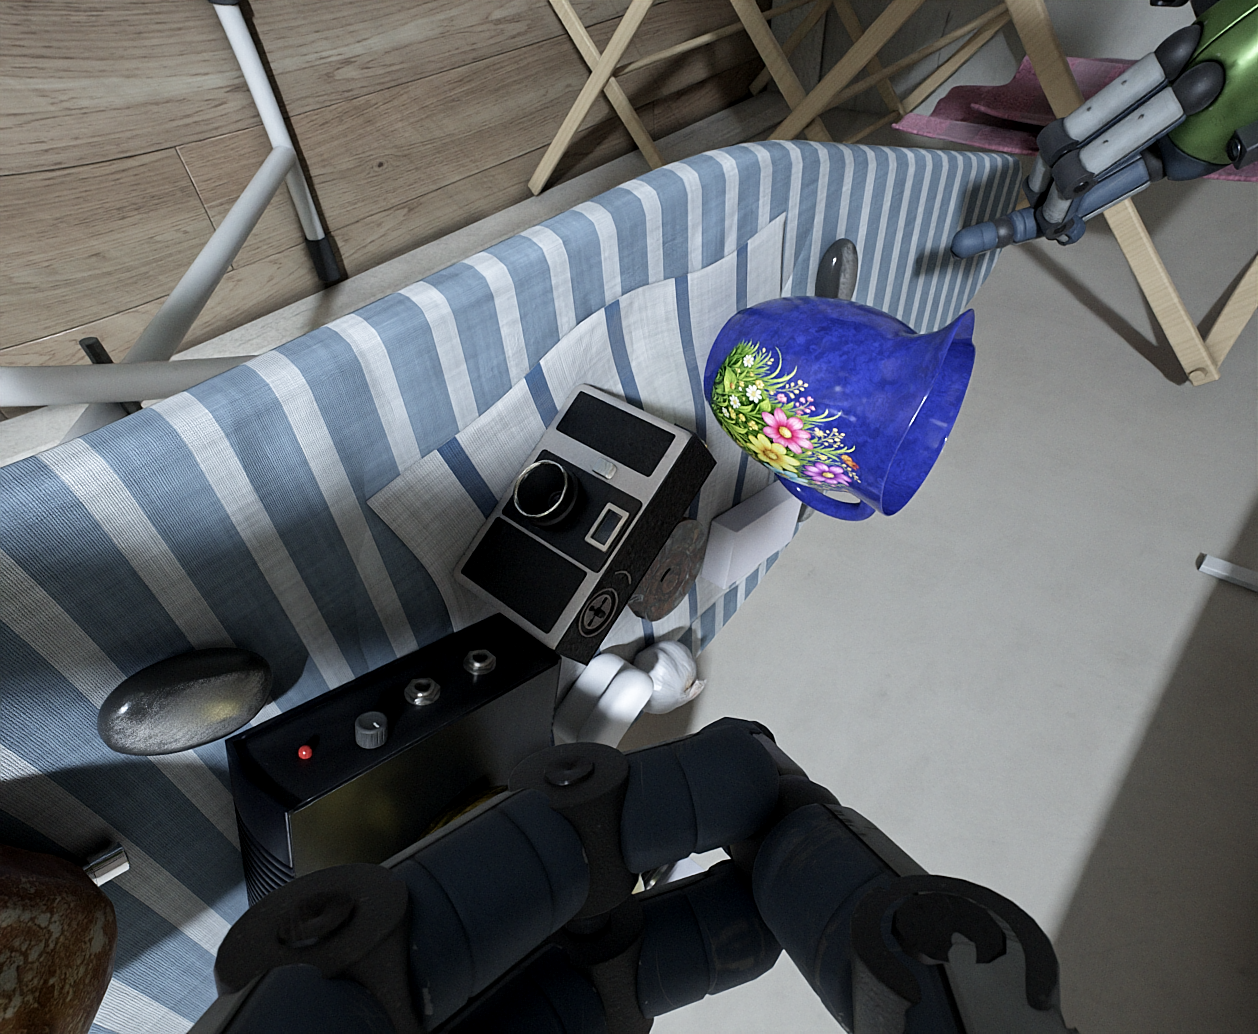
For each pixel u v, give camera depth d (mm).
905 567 733
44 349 947
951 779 579
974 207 657
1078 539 749
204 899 317
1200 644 656
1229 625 669
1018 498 794
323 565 289
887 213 532
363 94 1097
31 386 554
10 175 876
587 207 329
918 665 653
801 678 649
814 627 687
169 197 974
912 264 606
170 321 695
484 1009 94
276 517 265
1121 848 539
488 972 84
